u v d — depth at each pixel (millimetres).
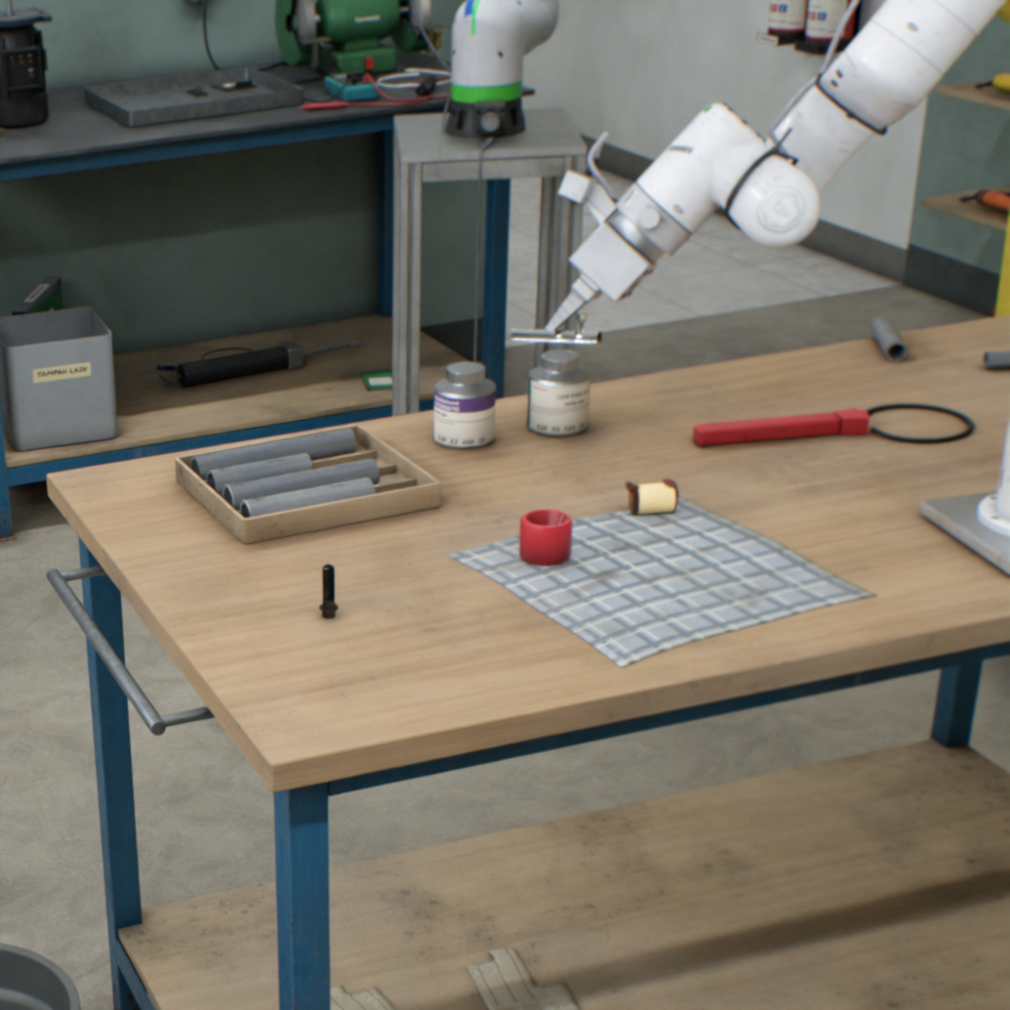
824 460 2210
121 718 2460
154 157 4025
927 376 2435
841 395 2396
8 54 4079
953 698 2833
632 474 2213
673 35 6419
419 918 2573
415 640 1873
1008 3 3026
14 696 3626
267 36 4649
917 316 5263
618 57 6772
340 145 4818
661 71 6527
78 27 4519
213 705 1819
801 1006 2350
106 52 4562
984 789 2760
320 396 4474
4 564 4186
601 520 2098
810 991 2375
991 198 4774
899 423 2297
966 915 2493
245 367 4608
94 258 4772
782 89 5905
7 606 3990
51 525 4365
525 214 6532
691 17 6300
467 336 5144
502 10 3622
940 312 5279
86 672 3694
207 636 1913
